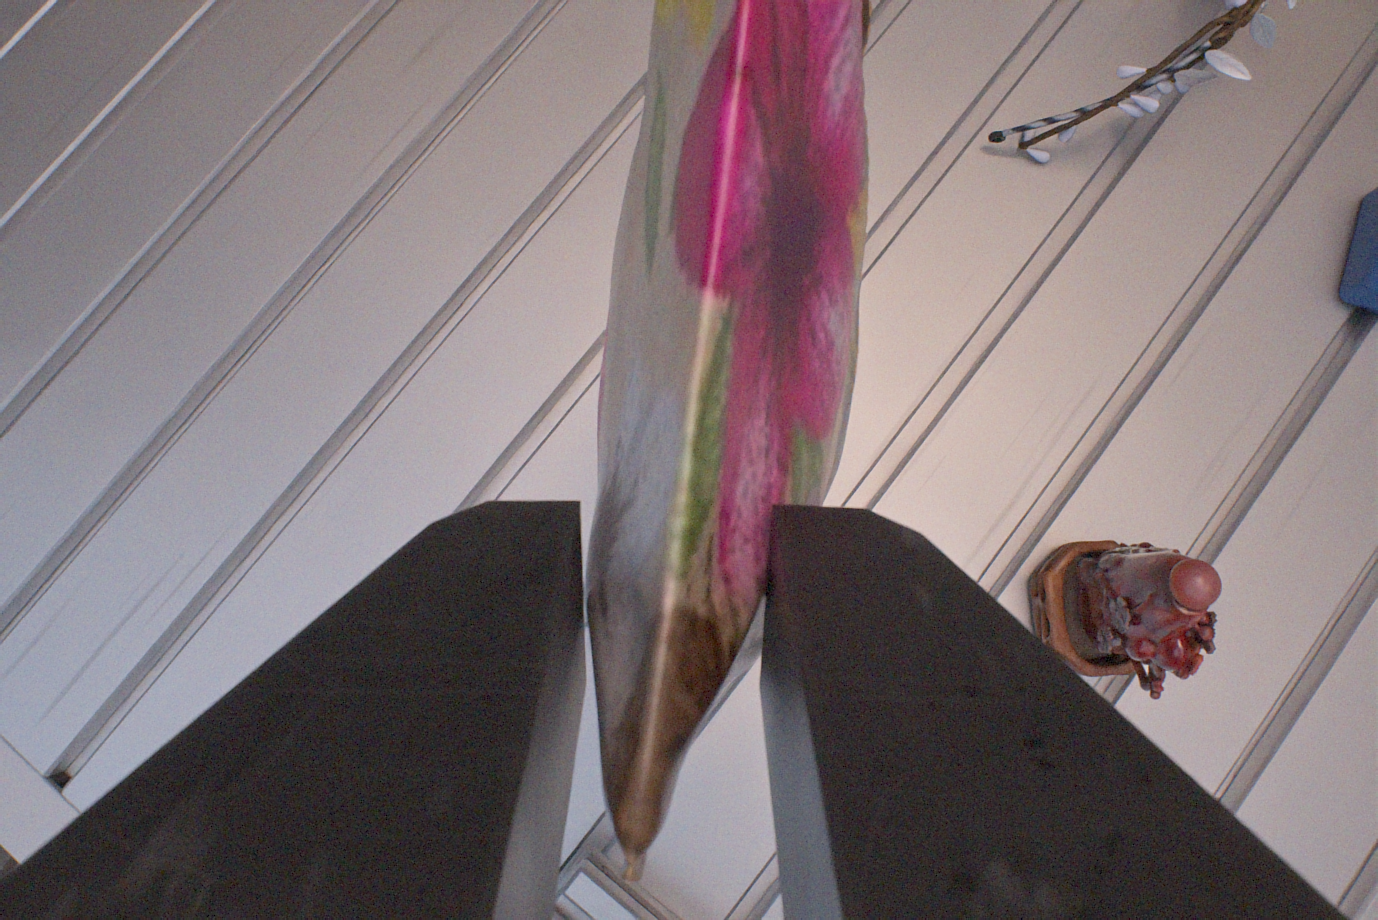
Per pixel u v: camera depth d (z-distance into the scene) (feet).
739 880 1.114
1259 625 1.155
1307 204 1.250
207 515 1.199
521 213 1.263
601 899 1.019
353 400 1.222
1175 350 1.218
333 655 0.242
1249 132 1.269
